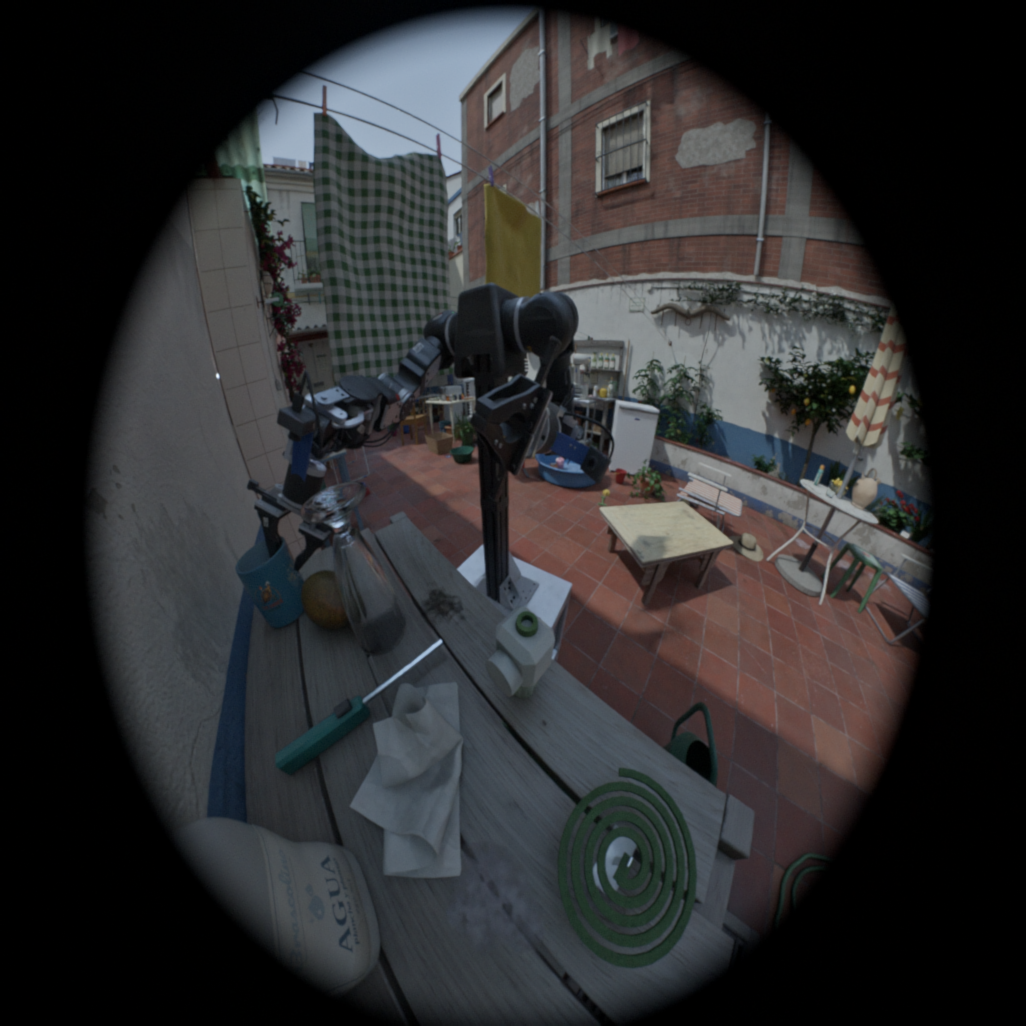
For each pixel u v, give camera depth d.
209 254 0.532
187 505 0.185
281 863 0.055
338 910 0.064
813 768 0.463
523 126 2.696
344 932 0.057
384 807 0.139
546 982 0.062
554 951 0.076
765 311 1.811
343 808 0.138
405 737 0.163
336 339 0.436
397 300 0.512
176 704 0.093
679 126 1.432
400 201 0.391
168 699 0.087
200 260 0.511
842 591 1.142
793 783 0.464
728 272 1.969
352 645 0.275
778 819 0.404
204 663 0.146
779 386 1.962
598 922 0.076
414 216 0.442
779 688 0.778
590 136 2.198
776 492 2.104
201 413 0.251
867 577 1.187
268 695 0.199
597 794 0.139
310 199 3.185
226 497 0.310
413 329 0.573
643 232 2.498
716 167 1.442
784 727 0.636
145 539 0.106
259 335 0.898
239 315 0.774
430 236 0.492
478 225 4.481
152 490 0.123
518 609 0.215
